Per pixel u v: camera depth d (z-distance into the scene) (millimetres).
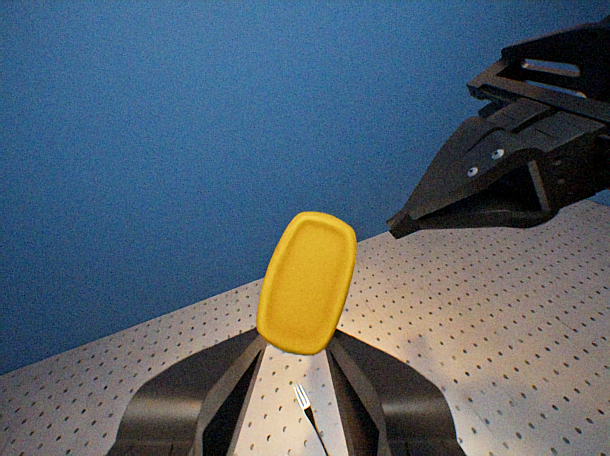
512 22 383
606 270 443
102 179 292
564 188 90
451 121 464
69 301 376
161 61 248
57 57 218
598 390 301
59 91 232
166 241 379
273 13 260
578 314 382
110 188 302
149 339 437
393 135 429
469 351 357
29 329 379
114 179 297
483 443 274
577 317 379
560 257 480
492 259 497
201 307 483
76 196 292
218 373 65
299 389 342
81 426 335
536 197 99
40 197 278
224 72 275
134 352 419
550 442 268
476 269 481
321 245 100
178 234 380
